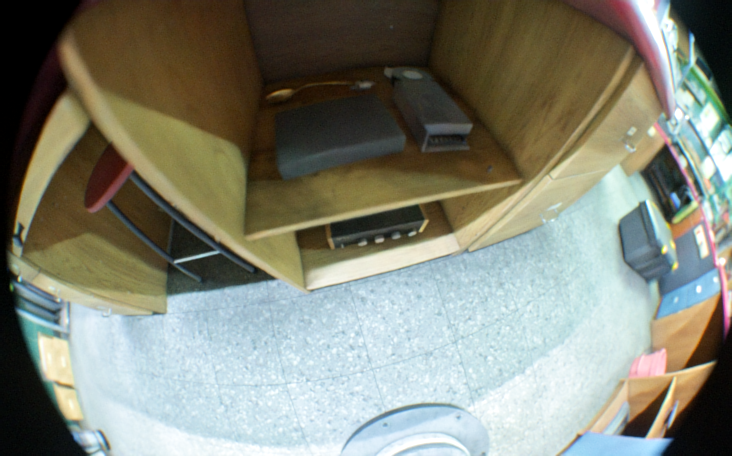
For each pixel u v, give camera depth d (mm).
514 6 199
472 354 613
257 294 676
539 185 359
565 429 378
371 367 593
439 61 514
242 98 333
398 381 572
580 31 119
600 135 207
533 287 726
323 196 328
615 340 554
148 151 103
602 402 387
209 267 701
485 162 385
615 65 98
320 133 339
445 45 454
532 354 595
